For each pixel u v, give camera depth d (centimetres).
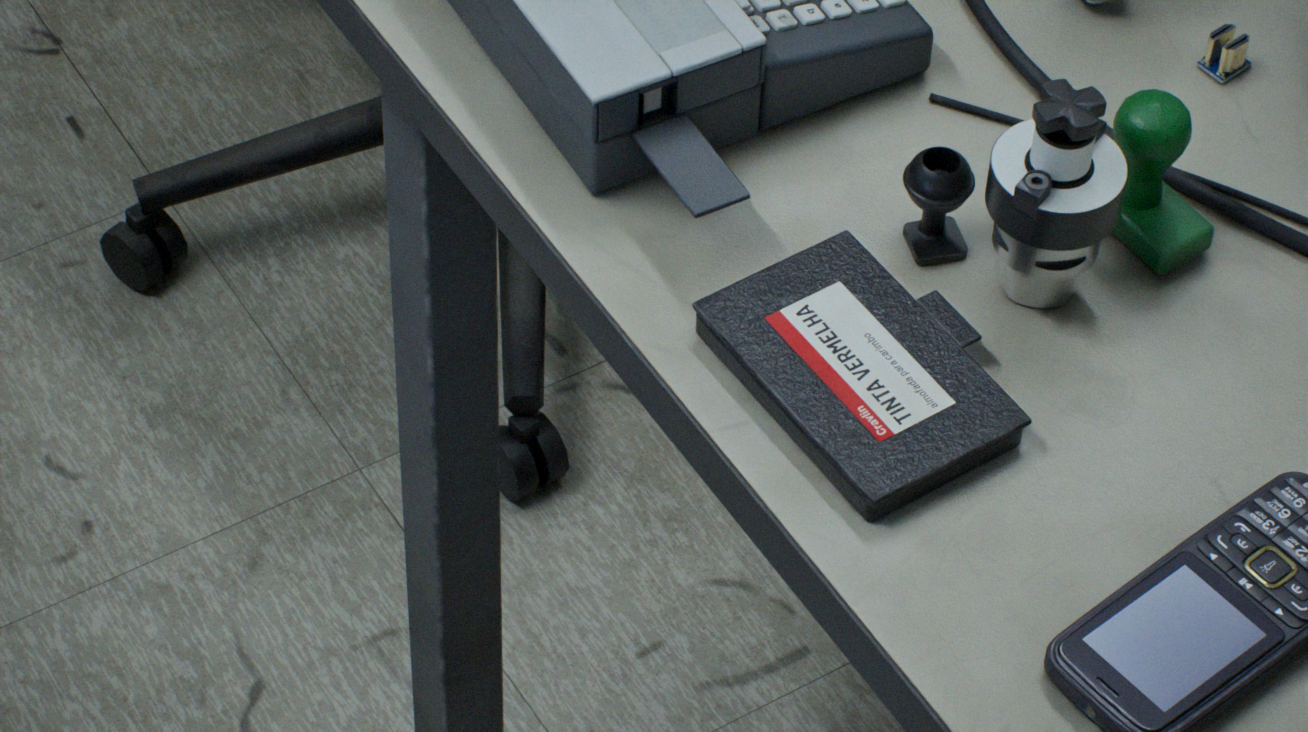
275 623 193.5
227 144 222.5
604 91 111.9
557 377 208.2
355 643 192.6
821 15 117.8
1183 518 106.1
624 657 192.6
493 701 172.4
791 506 105.9
